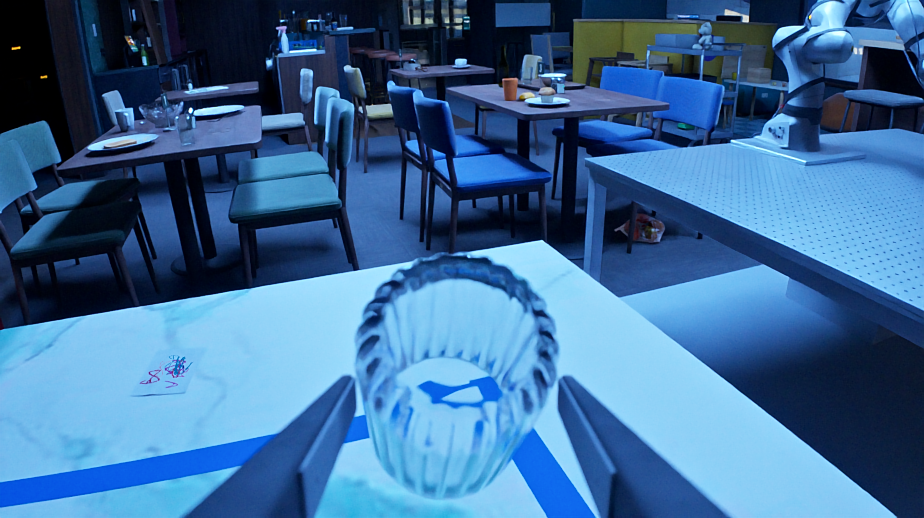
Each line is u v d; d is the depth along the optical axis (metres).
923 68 1.396
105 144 2.022
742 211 1.207
